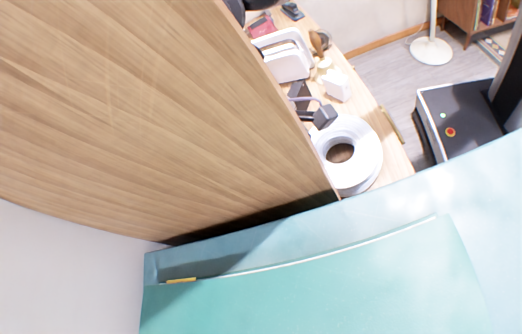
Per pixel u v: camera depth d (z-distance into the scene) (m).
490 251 0.092
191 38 0.068
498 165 0.104
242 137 0.125
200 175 0.157
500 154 0.105
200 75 0.084
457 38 0.982
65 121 0.089
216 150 0.133
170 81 0.084
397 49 1.252
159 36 0.065
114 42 0.062
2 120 0.073
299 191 0.206
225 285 0.172
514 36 0.324
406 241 0.114
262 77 0.089
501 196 0.097
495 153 0.108
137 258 0.294
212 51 0.075
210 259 0.223
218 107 0.102
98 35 0.058
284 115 0.112
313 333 0.116
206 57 0.077
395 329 0.091
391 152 0.384
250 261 0.198
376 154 0.352
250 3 0.147
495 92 0.549
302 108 0.517
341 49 1.398
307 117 0.213
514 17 0.572
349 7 1.093
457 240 0.093
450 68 0.978
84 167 0.127
